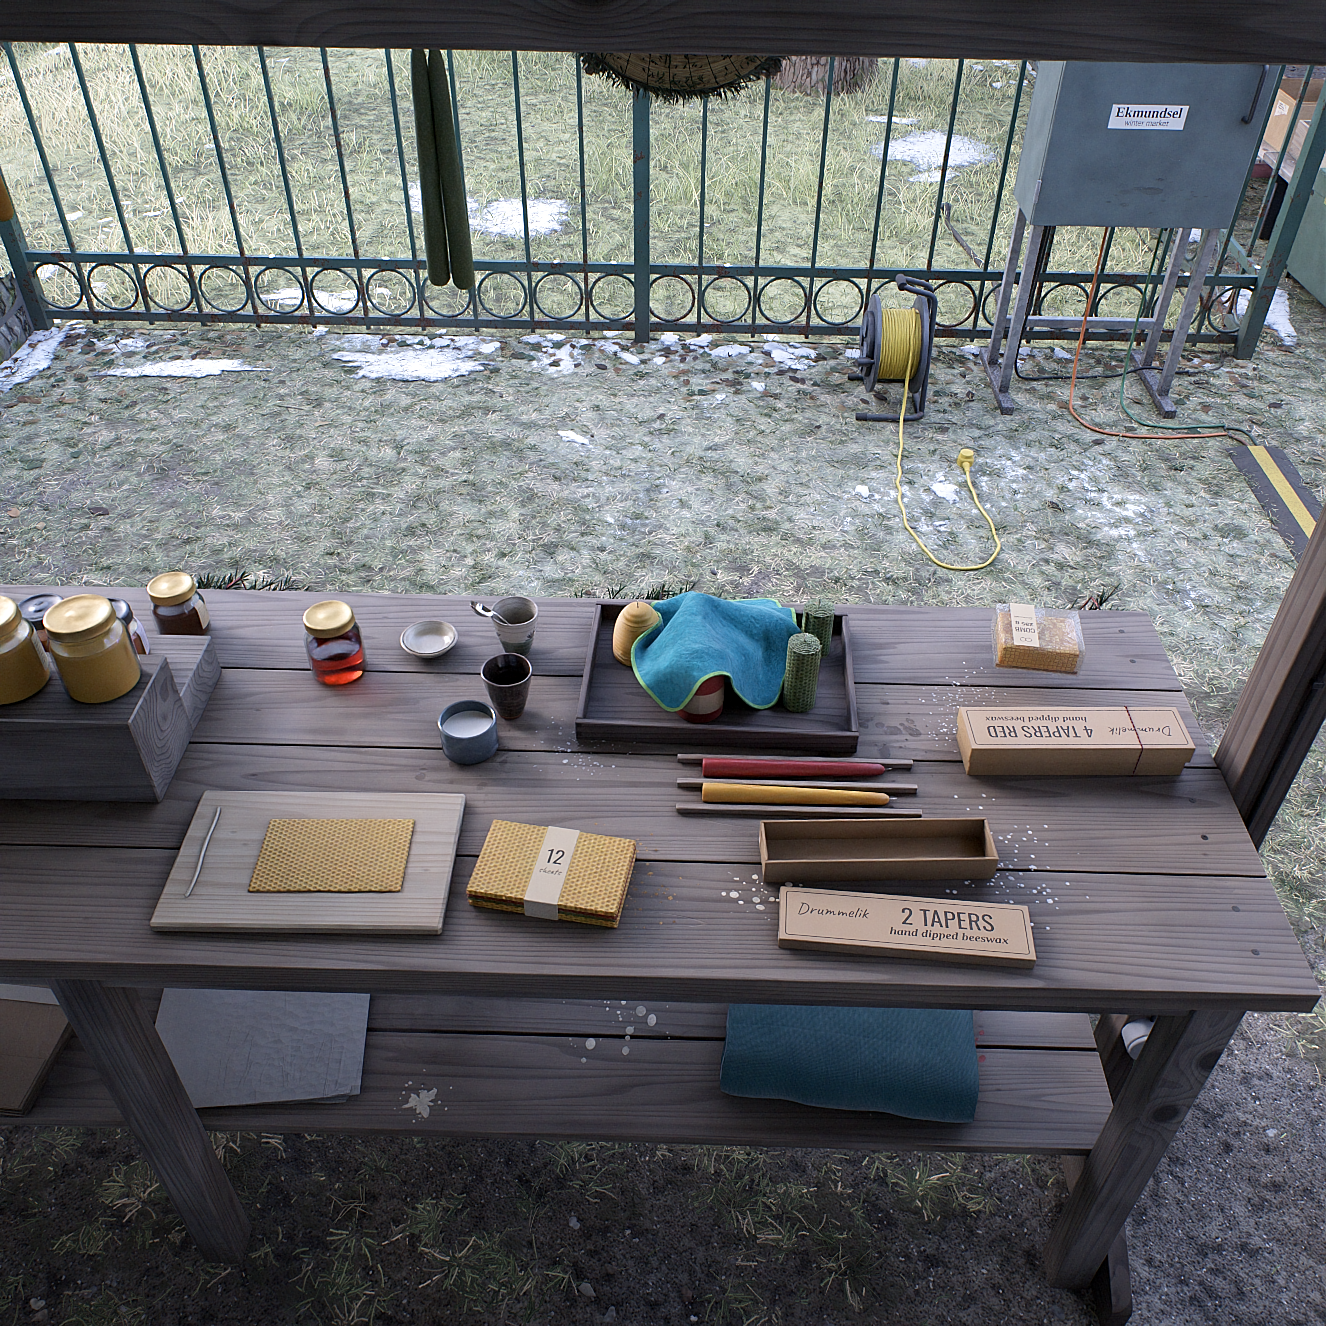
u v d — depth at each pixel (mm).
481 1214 1814
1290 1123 1940
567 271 3909
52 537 3151
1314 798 2487
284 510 3259
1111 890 1288
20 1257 1759
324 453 3487
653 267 3893
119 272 4322
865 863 1274
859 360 3537
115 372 3840
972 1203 1835
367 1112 1618
